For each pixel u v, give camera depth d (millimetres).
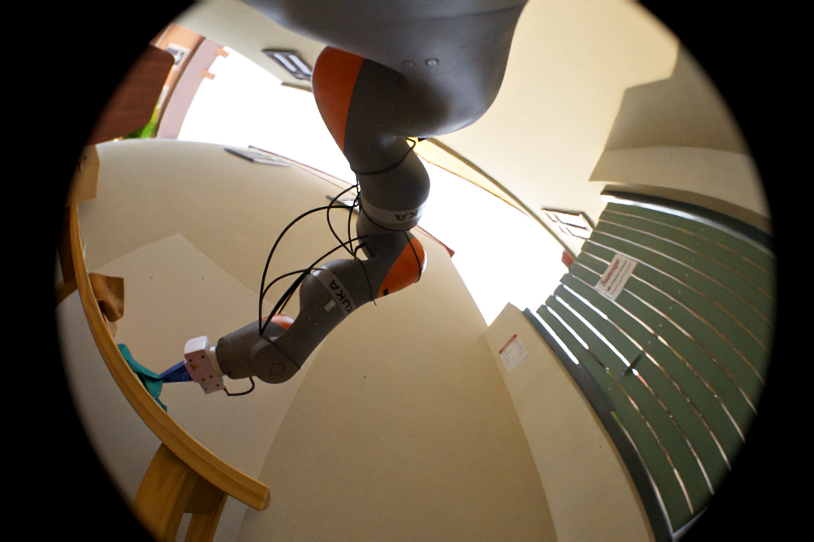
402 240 507
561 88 873
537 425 904
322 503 307
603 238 1160
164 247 495
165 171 783
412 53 68
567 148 1603
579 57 459
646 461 290
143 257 362
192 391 306
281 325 375
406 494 438
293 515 236
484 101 147
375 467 483
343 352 836
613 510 222
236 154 2548
